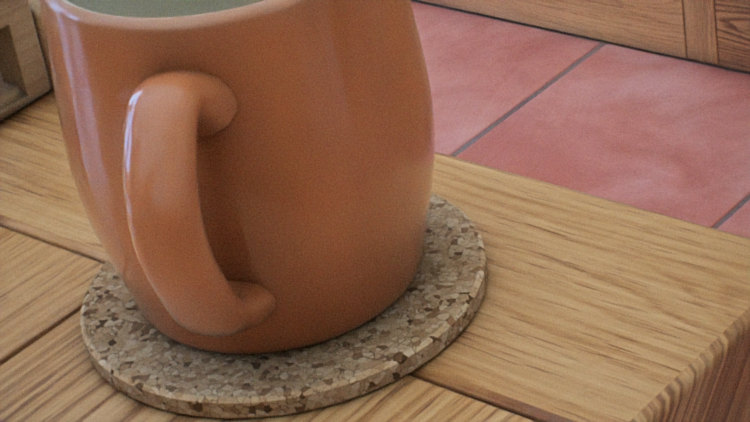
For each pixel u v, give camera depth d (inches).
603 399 17.61
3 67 24.08
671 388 17.63
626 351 18.16
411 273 18.91
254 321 17.69
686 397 17.71
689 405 17.79
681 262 19.26
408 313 18.78
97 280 20.10
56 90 17.99
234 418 18.16
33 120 23.84
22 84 24.00
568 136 82.91
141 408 18.52
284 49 16.80
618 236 19.81
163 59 16.76
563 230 20.05
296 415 18.07
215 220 17.38
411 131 17.98
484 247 20.00
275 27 16.70
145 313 18.91
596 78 86.85
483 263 19.36
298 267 17.74
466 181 21.15
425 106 18.27
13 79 24.07
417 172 18.22
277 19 16.68
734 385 18.35
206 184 17.21
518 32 91.74
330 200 17.48
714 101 83.61
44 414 18.67
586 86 86.37
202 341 18.50
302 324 18.22
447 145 83.78
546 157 81.71
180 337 18.66
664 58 87.49
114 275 20.13
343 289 18.13
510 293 19.23
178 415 18.34
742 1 83.62
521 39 91.09
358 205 17.67
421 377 18.38
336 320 18.35
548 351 18.34
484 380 18.10
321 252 17.73
